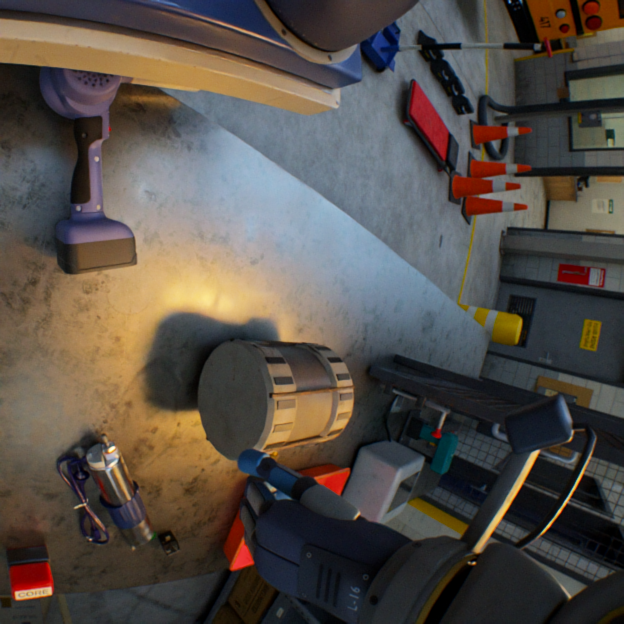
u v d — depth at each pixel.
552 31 2.645
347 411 0.441
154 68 0.258
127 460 0.452
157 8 0.199
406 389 0.653
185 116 0.453
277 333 0.578
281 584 0.132
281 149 1.775
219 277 0.505
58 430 0.398
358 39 0.256
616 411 2.464
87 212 0.346
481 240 3.709
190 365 0.493
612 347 2.829
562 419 0.085
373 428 0.812
